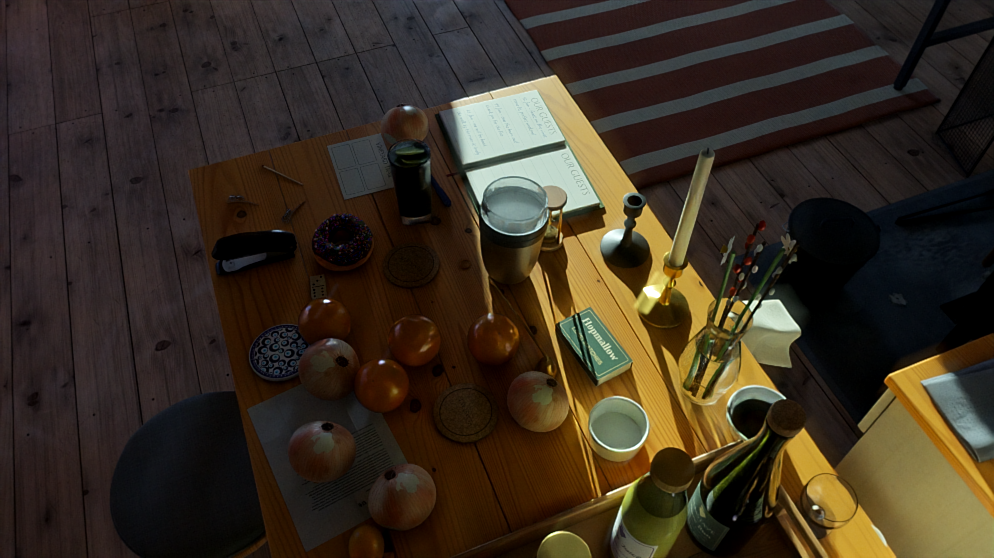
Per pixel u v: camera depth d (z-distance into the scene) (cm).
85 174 244.8
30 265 222.1
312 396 112.8
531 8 300.5
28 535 174.7
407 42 288.1
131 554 172.2
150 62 279.7
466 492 104.1
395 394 106.8
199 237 229.1
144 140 254.5
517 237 113.4
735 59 282.3
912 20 298.9
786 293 215.8
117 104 265.5
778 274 87.8
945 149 254.5
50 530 175.4
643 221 134.3
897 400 127.1
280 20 296.0
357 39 289.0
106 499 179.9
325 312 112.8
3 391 197.2
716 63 280.8
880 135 258.5
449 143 145.6
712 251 227.1
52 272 220.6
